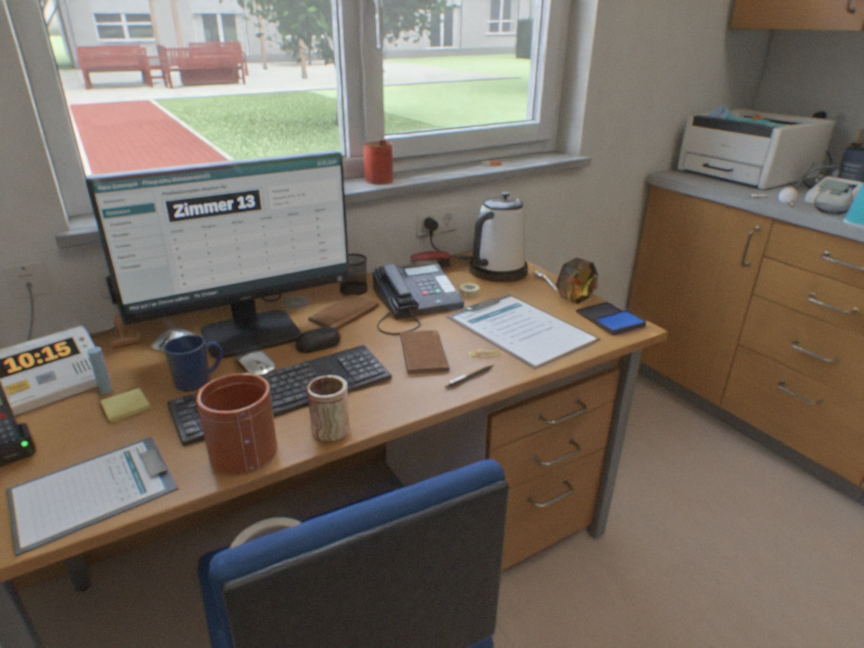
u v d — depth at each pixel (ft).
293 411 3.808
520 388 4.109
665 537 5.928
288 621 2.301
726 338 7.047
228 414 3.084
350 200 5.401
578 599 5.298
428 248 6.211
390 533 2.352
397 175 5.962
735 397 7.126
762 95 7.899
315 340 4.458
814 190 6.197
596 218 7.335
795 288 6.197
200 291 4.389
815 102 7.361
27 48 4.194
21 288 4.410
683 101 7.279
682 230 7.231
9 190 4.153
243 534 3.433
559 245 7.195
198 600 5.296
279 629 2.297
